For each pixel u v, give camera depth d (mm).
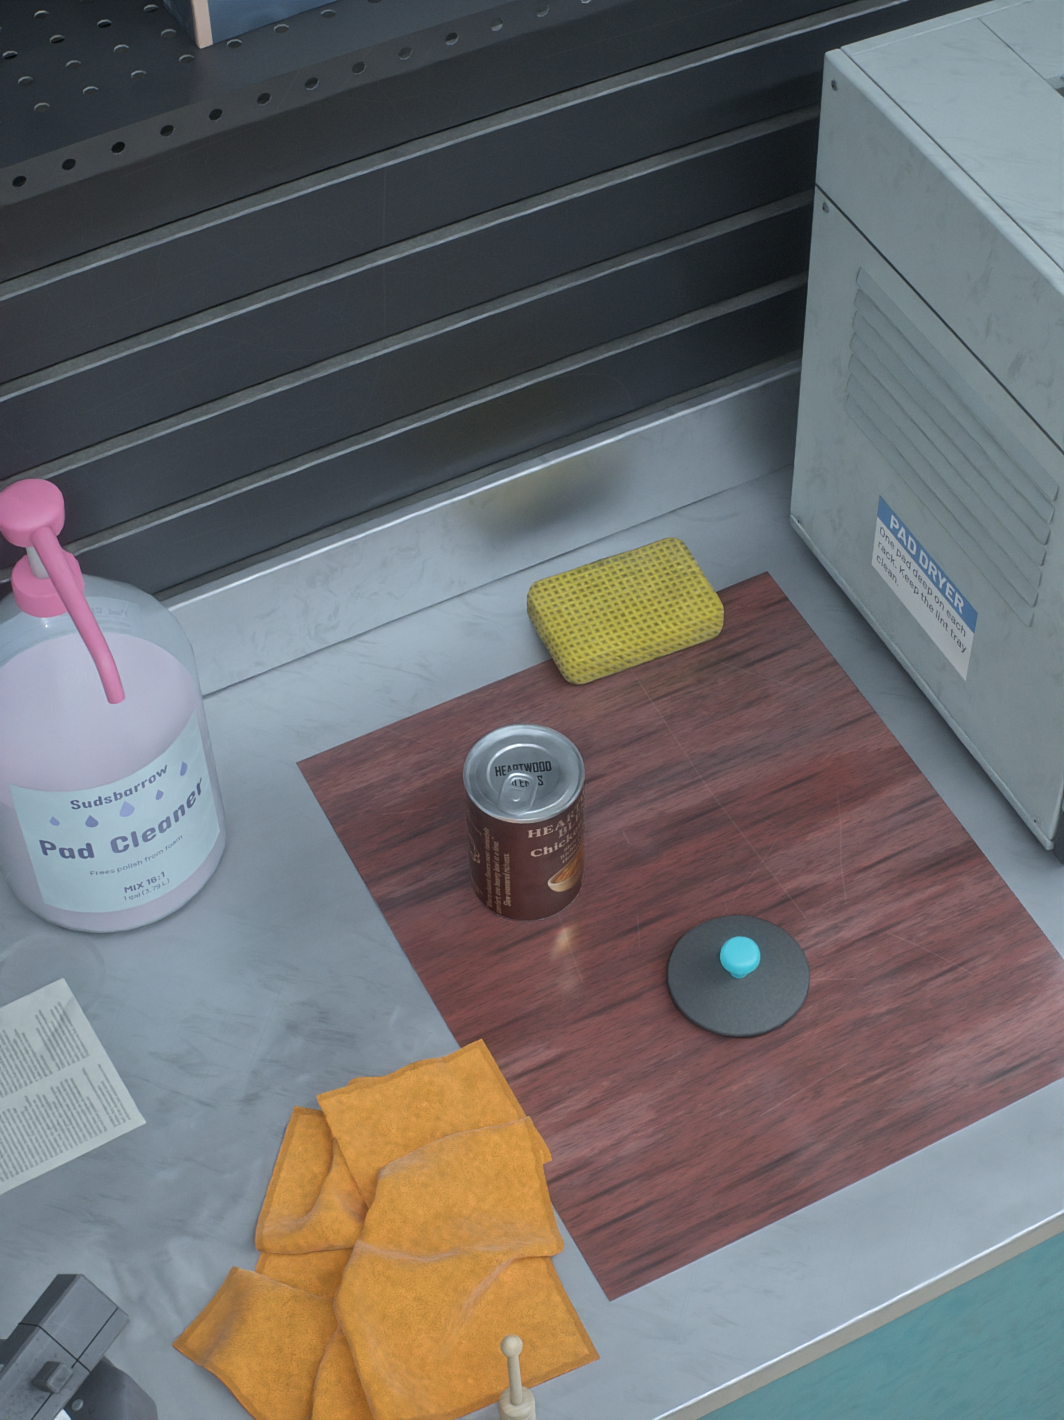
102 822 1531
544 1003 1589
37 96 1159
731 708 1738
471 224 1582
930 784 1693
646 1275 1466
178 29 1190
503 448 1743
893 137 1464
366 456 1683
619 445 1774
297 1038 1577
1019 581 1532
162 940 1625
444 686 1757
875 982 1594
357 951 1618
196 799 1585
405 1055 1568
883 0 1608
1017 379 1442
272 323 1554
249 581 1691
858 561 1745
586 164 1584
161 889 1607
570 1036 1573
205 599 1683
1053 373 1401
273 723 1738
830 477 1735
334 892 1648
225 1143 1528
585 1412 1413
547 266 1634
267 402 1602
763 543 1837
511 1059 1563
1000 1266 1534
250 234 1493
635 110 1569
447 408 1693
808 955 1608
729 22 1551
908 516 1645
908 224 1490
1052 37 1510
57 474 1558
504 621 1794
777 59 1595
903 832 1668
